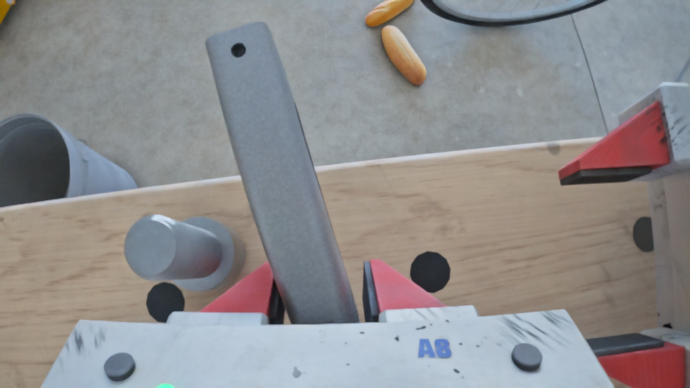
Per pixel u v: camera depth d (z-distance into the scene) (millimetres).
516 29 1211
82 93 1136
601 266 182
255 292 116
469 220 185
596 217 187
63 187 1058
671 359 98
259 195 103
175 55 1163
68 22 1181
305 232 104
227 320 99
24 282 173
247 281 122
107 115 1125
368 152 1124
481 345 76
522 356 71
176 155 1108
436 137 1137
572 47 1208
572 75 1189
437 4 1046
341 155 1120
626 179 121
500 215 186
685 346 98
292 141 102
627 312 179
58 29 1176
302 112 1139
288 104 104
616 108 1175
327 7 1203
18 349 167
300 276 106
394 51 1134
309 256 105
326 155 1119
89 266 176
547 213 186
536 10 1143
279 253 105
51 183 1004
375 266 130
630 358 101
